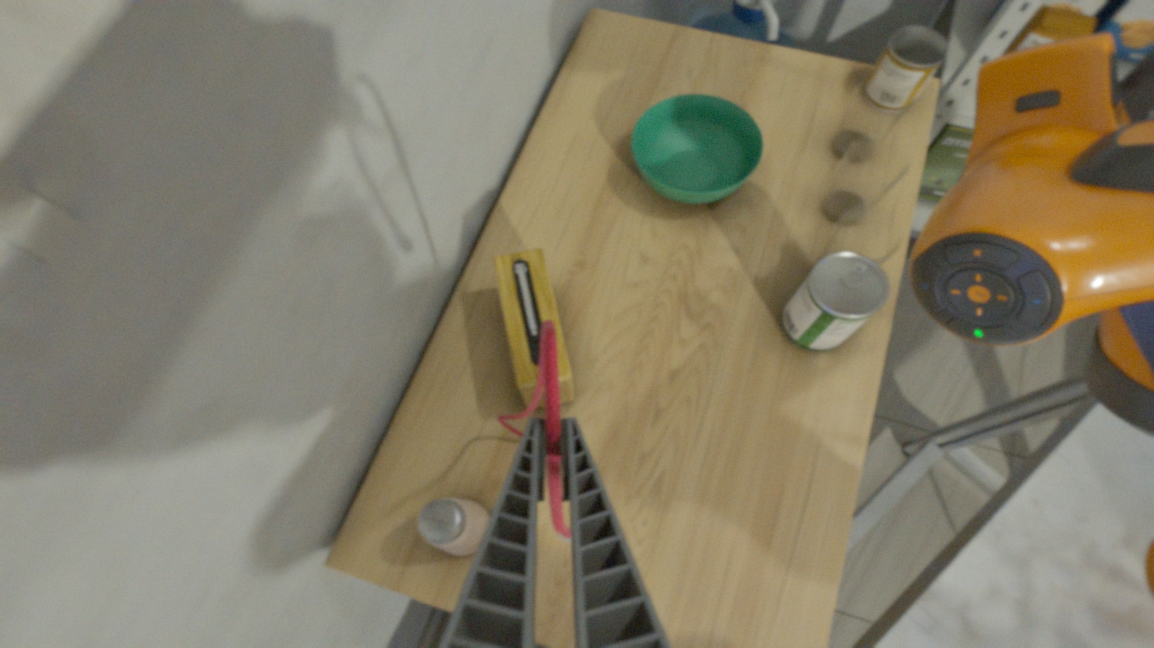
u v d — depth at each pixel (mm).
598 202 772
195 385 393
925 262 333
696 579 609
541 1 750
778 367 686
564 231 758
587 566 147
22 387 285
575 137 810
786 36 1517
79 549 346
